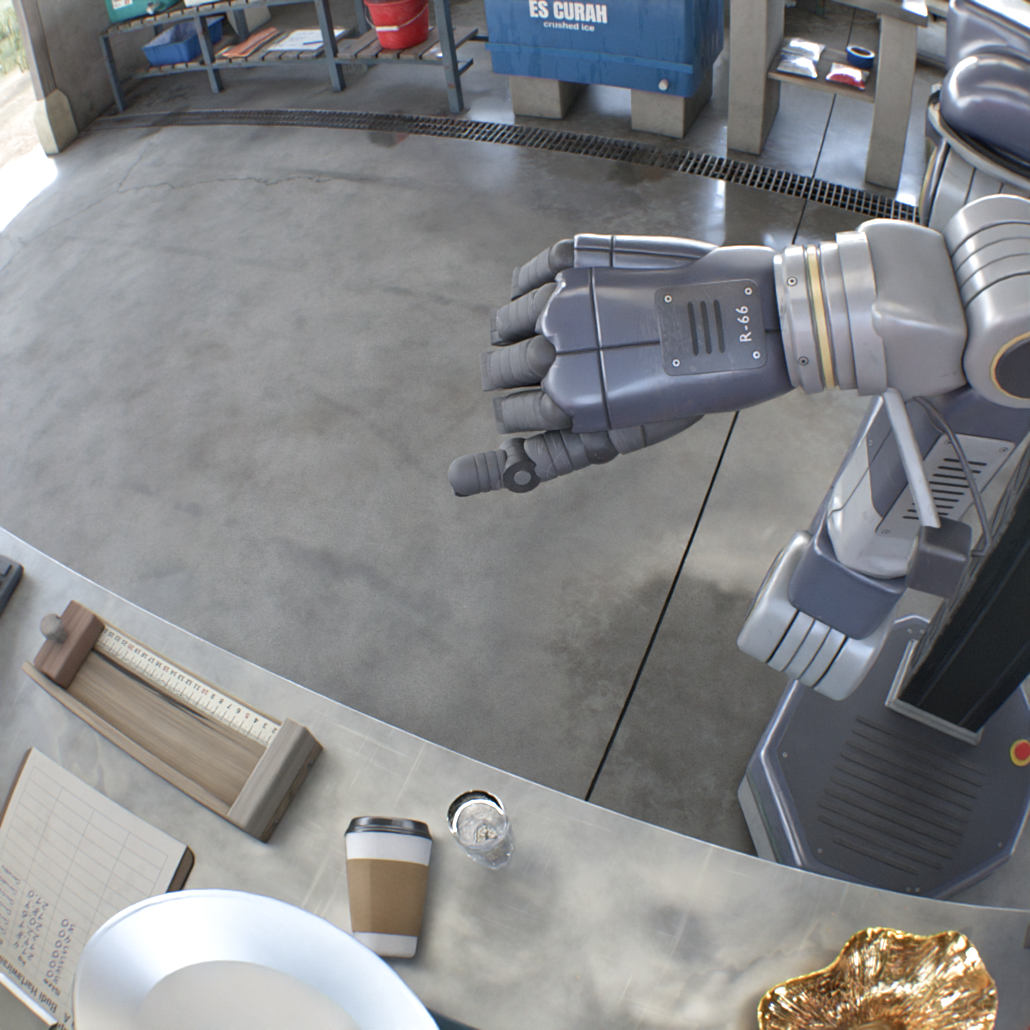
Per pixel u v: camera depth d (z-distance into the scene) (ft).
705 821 4.571
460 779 2.151
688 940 1.834
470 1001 1.785
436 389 6.777
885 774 3.801
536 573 5.678
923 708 3.899
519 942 1.875
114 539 6.186
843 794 3.774
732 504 5.858
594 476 6.114
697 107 8.964
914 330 0.916
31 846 2.024
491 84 10.043
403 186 8.673
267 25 12.966
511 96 9.237
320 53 10.080
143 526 6.235
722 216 7.867
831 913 1.819
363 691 5.268
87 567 6.047
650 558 5.664
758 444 6.152
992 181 1.369
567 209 8.115
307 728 2.123
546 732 5.004
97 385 7.317
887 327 0.926
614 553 5.714
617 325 1.033
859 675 1.638
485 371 1.208
